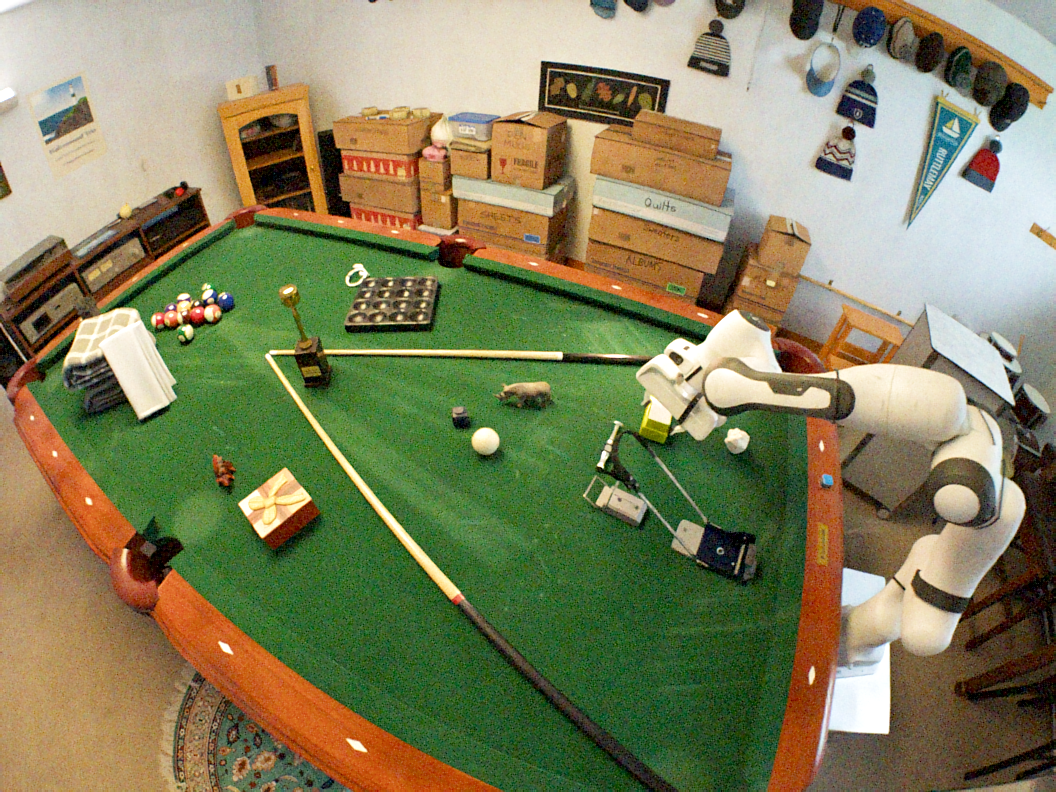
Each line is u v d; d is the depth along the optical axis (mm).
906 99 1298
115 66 1522
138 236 2031
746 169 1964
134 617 1202
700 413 855
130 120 1826
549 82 2047
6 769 601
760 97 1670
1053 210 1120
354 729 520
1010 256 1426
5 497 1392
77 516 680
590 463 922
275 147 2761
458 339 1169
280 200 3064
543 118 2038
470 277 1381
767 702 558
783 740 512
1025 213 1242
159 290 1334
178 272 1419
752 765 491
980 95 1013
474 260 1378
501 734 567
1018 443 1498
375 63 2288
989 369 1123
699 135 1668
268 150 2744
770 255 1930
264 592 684
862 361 2344
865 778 937
